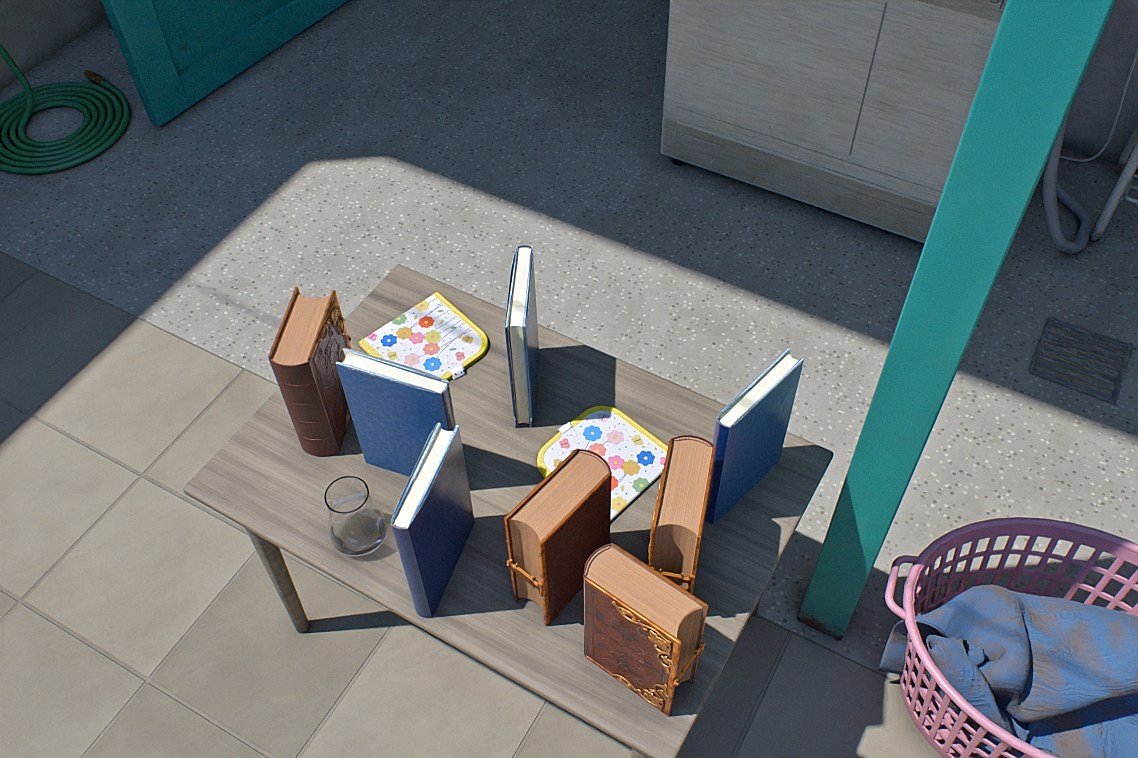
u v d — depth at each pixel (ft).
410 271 5.527
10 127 8.690
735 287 7.491
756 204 8.031
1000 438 6.637
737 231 7.849
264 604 5.999
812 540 6.202
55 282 7.631
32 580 6.119
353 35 9.525
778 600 5.963
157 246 7.848
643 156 8.405
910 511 6.314
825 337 7.185
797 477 4.685
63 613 5.984
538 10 9.729
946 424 6.712
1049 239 7.744
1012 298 7.382
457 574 4.410
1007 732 4.652
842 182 7.564
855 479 4.717
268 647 5.835
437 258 7.722
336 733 5.527
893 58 6.681
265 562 5.233
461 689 5.666
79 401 6.941
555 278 7.575
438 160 8.415
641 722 4.004
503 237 7.849
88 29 9.641
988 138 3.208
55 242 7.893
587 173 8.287
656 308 7.377
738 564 4.418
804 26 6.838
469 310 5.346
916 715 5.437
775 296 7.430
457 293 5.422
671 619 3.575
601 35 9.463
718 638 4.213
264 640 5.861
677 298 7.434
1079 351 7.066
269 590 6.054
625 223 7.923
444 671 5.731
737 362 7.059
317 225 7.963
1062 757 5.238
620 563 3.711
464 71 9.156
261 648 5.832
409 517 3.773
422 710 5.597
